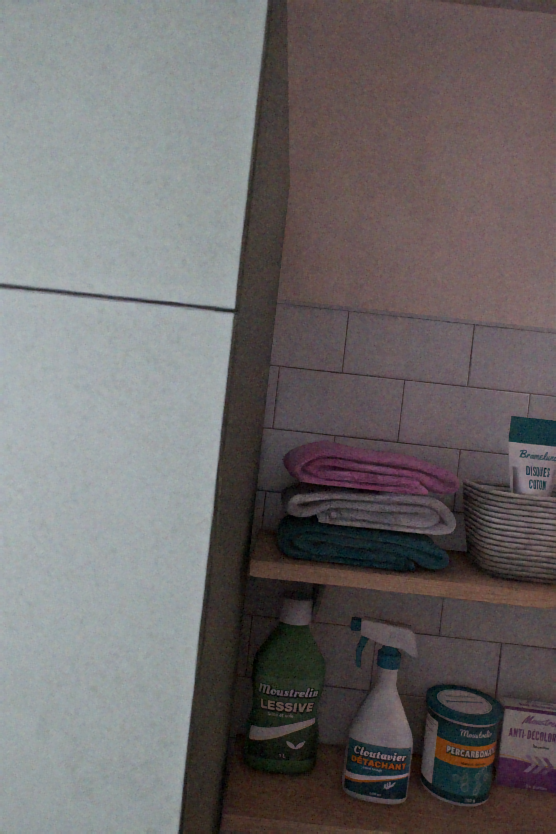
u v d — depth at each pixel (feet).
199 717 1.606
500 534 2.883
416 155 3.454
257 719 3.155
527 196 3.452
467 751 3.029
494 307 3.462
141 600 1.454
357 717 3.048
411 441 3.456
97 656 1.457
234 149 1.438
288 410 3.460
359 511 2.881
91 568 1.454
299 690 3.130
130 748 1.459
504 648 3.469
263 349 2.661
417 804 3.016
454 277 3.461
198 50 1.435
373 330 3.450
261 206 1.787
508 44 3.441
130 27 1.436
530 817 3.011
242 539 2.647
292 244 3.466
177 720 1.457
